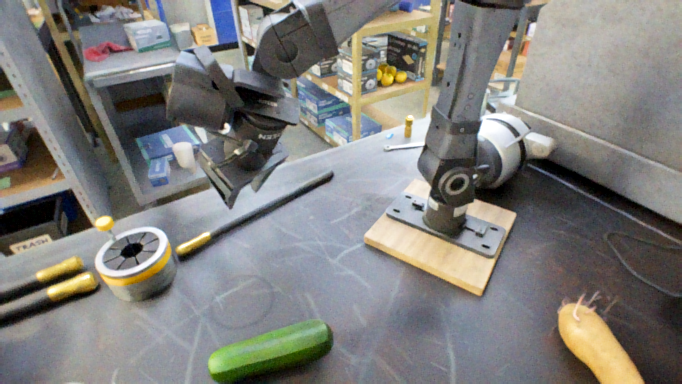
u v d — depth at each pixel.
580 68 0.647
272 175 0.766
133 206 2.132
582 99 0.662
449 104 0.452
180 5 4.565
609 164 0.658
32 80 1.370
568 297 0.497
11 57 1.208
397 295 0.508
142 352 0.446
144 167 2.115
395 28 2.004
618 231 0.591
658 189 0.602
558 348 0.437
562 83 0.684
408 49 2.316
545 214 0.641
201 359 0.438
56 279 0.545
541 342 0.444
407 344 0.448
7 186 1.461
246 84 0.369
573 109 0.682
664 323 0.458
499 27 0.390
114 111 2.179
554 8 0.650
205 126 0.385
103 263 0.499
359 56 1.967
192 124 0.383
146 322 0.482
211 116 0.373
